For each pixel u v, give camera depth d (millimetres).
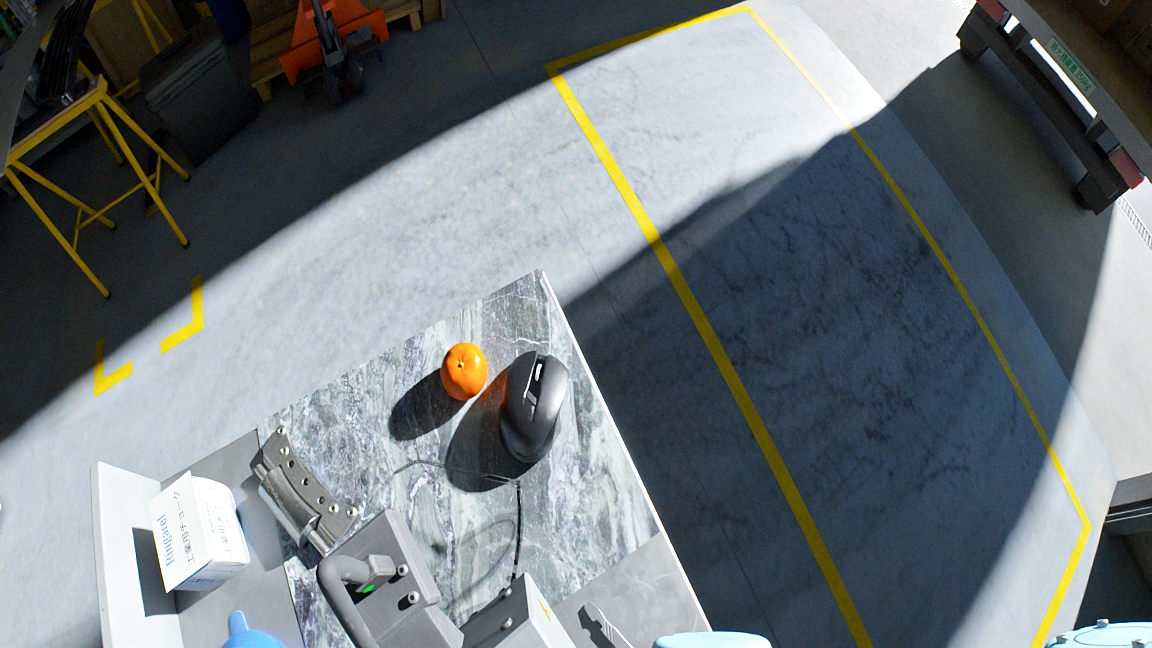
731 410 1369
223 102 1607
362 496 436
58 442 1121
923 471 1292
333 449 452
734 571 1171
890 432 1350
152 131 1752
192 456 1184
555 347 517
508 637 159
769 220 1680
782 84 2034
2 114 876
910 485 1273
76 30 1005
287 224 1559
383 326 1420
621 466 467
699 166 1765
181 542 329
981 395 1414
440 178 1672
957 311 1569
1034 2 1689
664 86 1948
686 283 1544
